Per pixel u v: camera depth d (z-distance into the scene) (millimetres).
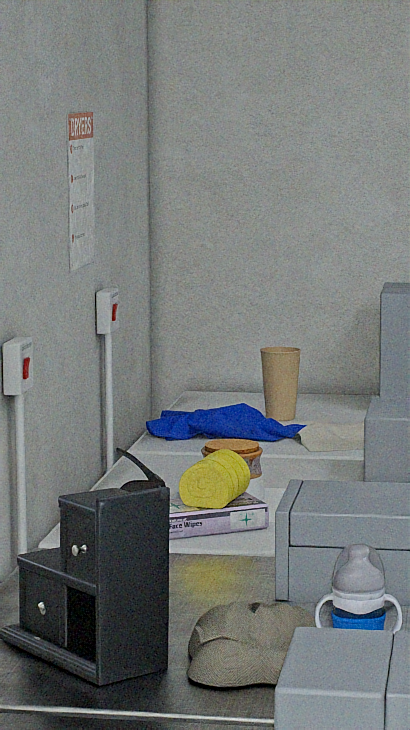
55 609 2145
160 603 2089
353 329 3976
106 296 3431
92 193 3382
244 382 4038
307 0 3871
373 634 1832
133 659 2073
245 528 2754
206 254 4002
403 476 3042
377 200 3919
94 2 3382
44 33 2994
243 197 3967
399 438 3032
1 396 2764
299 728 1674
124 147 3700
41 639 2161
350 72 3882
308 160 3929
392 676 1701
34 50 2928
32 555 2197
